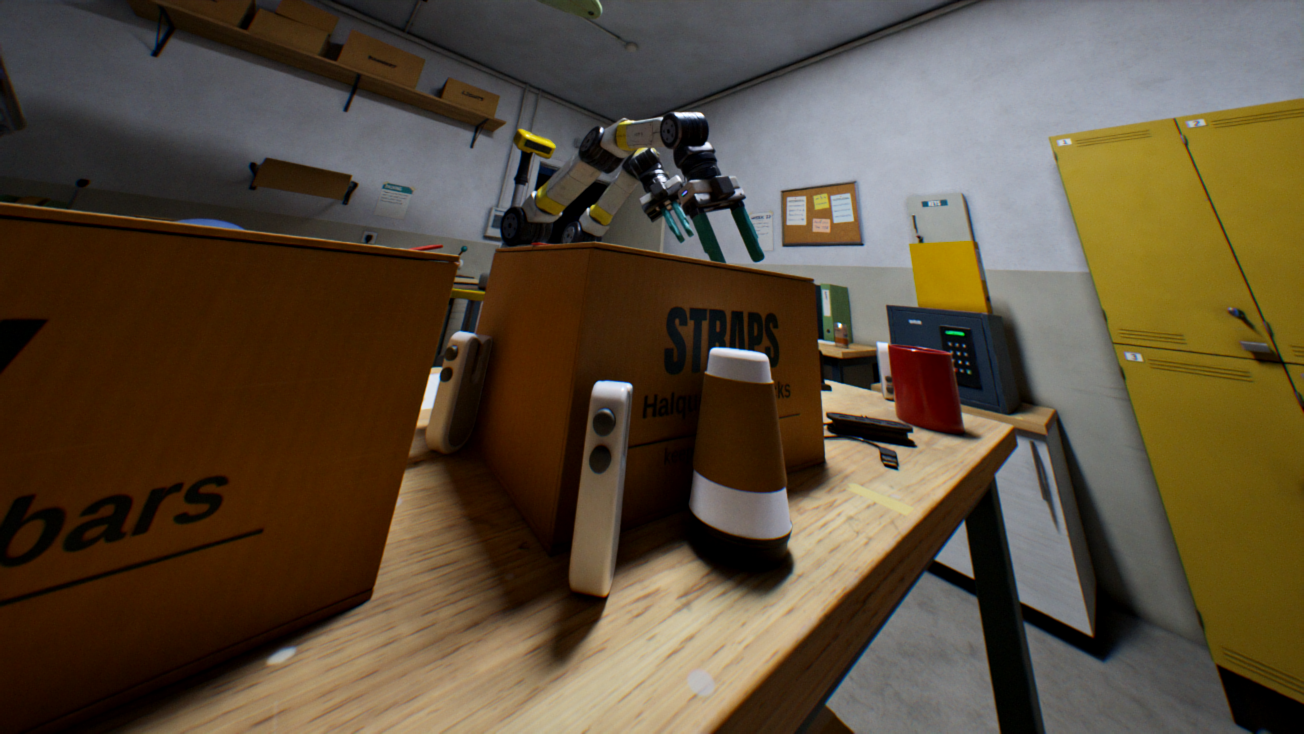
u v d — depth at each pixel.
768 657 0.167
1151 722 1.023
